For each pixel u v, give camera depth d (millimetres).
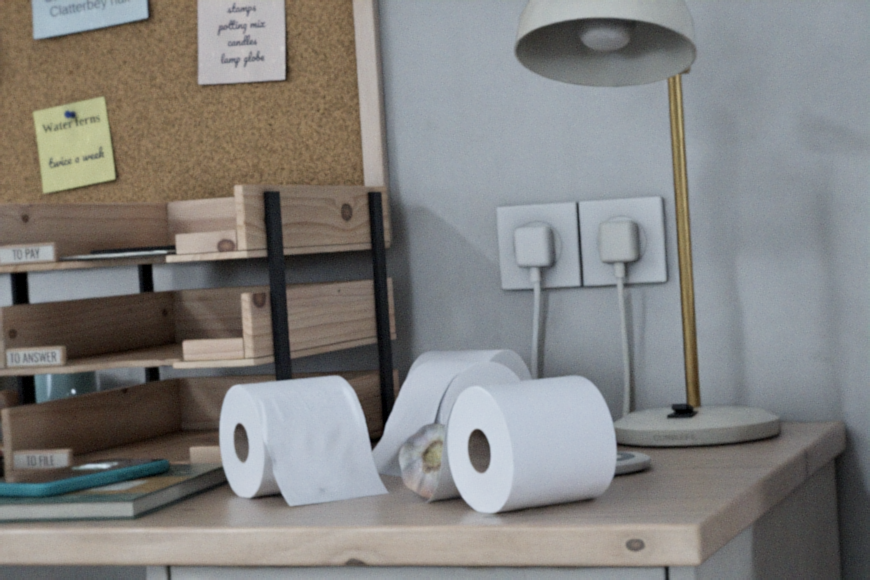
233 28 2019
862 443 1823
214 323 2003
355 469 1500
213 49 2027
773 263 1844
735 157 1852
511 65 1927
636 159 1887
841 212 1819
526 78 1922
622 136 1891
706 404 1874
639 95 1883
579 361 1917
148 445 1889
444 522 1319
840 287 1823
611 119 1894
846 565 1834
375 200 1892
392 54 1972
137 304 1951
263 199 1670
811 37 1821
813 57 1821
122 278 2095
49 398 1976
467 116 1946
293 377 1974
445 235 1961
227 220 1992
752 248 1851
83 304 1854
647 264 1879
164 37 2051
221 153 2033
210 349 1652
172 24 2046
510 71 1928
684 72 1724
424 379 1651
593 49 1588
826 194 1823
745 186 1850
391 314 1932
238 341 1642
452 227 1958
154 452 1817
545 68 1572
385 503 1434
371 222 1890
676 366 1883
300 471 1478
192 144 2045
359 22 1964
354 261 1998
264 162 2016
